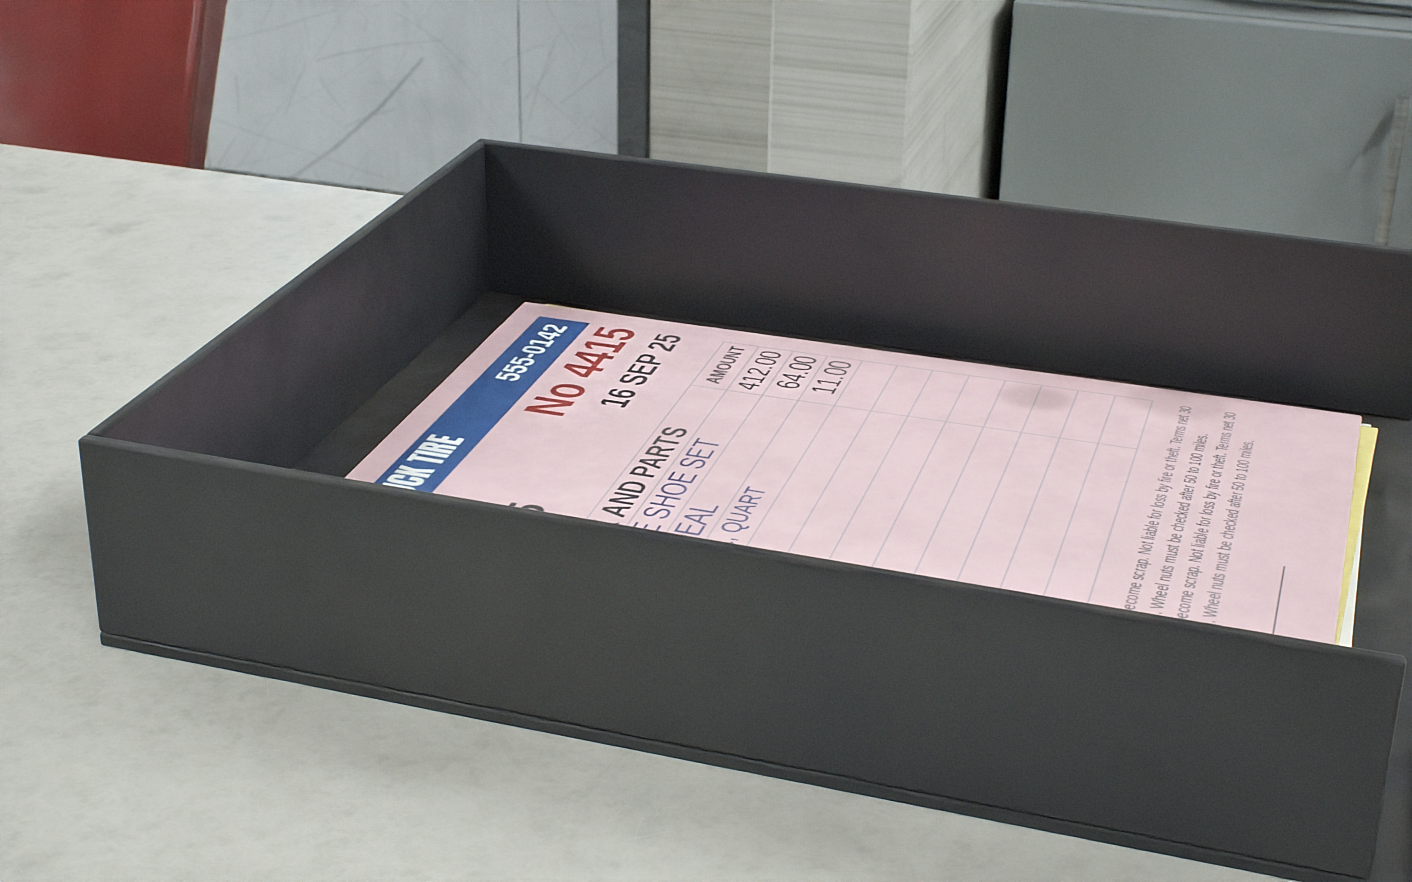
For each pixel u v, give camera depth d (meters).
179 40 1.863
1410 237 2.102
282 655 0.571
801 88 1.874
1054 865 0.509
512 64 3.000
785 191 0.751
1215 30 2.082
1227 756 0.497
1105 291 0.729
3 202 0.893
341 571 0.554
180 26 1.864
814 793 0.533
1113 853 0.513
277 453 0.662
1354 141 2.082
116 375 0.744
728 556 0.517
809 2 1.842
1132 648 0.493
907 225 0.742
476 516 0.534
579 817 0.523
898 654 0.513
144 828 0.517
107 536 0.573
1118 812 0.511
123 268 0.831
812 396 0.709
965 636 0.505
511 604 0.542
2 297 0.804
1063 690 0.503
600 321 0.762
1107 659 0.496
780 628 0.520
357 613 0.558
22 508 0.659
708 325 0.778
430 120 3.073
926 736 0.519
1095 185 2.178
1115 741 0.504
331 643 0.564
